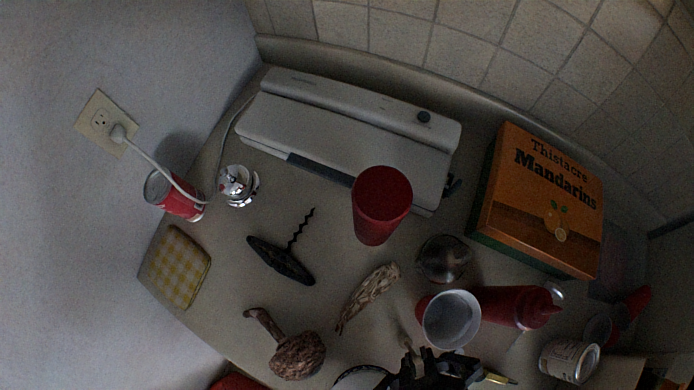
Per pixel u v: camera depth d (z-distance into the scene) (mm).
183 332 625
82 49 179
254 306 376
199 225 439
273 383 323
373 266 387
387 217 204
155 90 339
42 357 131
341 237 409
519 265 355
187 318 372
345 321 355
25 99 117
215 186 460
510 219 299
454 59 362
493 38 286
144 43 276
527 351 290
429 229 400
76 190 243
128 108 301
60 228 218
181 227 440
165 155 417
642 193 264
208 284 395
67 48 154
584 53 199
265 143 425
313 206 433
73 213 243
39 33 99
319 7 383
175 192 357
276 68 458
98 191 287
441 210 409
